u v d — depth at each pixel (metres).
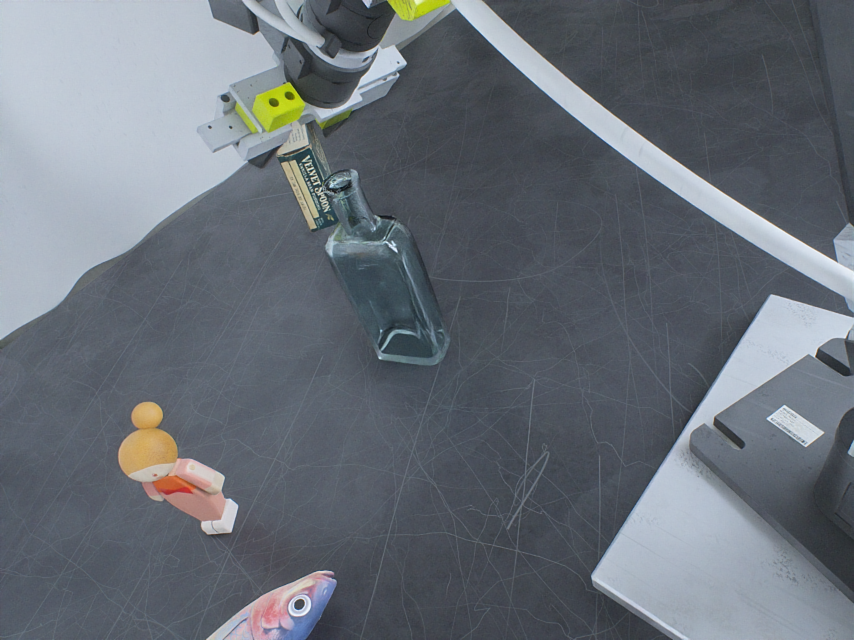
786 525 0.320
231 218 0.750
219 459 0.491
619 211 0.563
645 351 0.450
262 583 0.407
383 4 0.367
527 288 0.528
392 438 0.459
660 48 0.746
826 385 0.367
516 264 0.552
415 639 0.357
